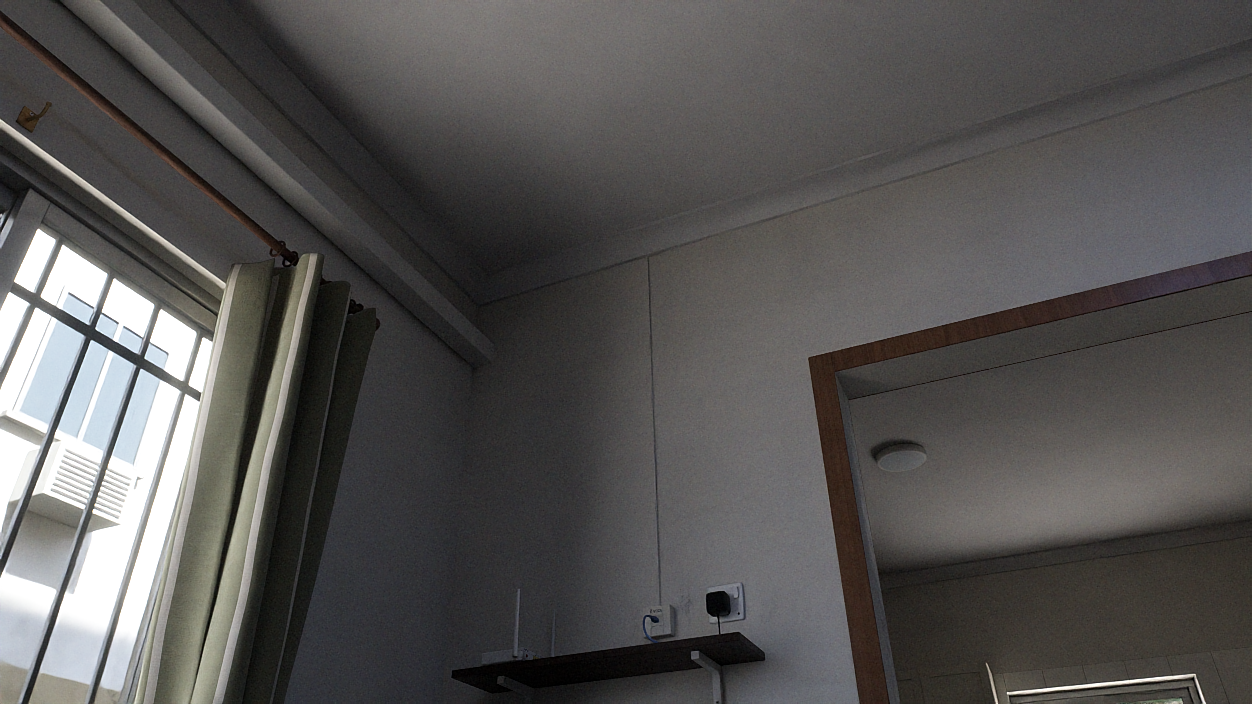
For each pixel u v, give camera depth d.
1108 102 2.258
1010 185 2.293
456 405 2.649
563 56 2.174
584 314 2.701
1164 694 4.652
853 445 2.234
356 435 2.190
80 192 1.673
